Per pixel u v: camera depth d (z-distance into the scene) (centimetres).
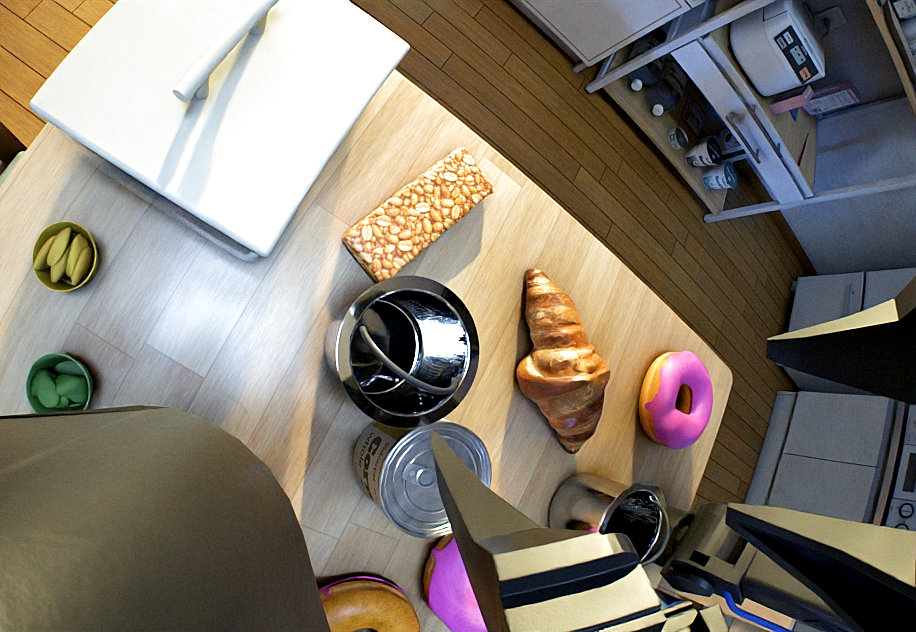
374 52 24.6
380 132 32.9
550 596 7.8
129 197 24.3
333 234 30.9
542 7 119.6
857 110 126.9
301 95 22.5
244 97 21.0
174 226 25.7
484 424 35.9
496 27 125.3
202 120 20.0
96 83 17.2
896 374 15.1
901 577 7.4
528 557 8.1
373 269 30.8
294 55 22.3
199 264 26.5
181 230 26.0
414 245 32.3
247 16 18.4
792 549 11.2
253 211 21.2
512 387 37.4
